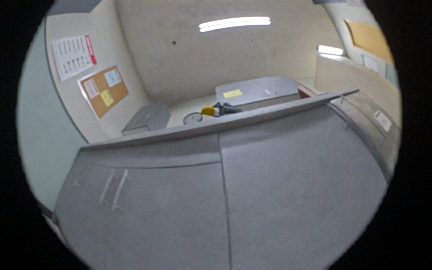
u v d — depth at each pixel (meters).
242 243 0.132
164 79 1.994
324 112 0.354
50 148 0.248
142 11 1.193
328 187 0.146
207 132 0.460
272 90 1.142
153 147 0.463
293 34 1.437
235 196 0.236
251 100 1.069
